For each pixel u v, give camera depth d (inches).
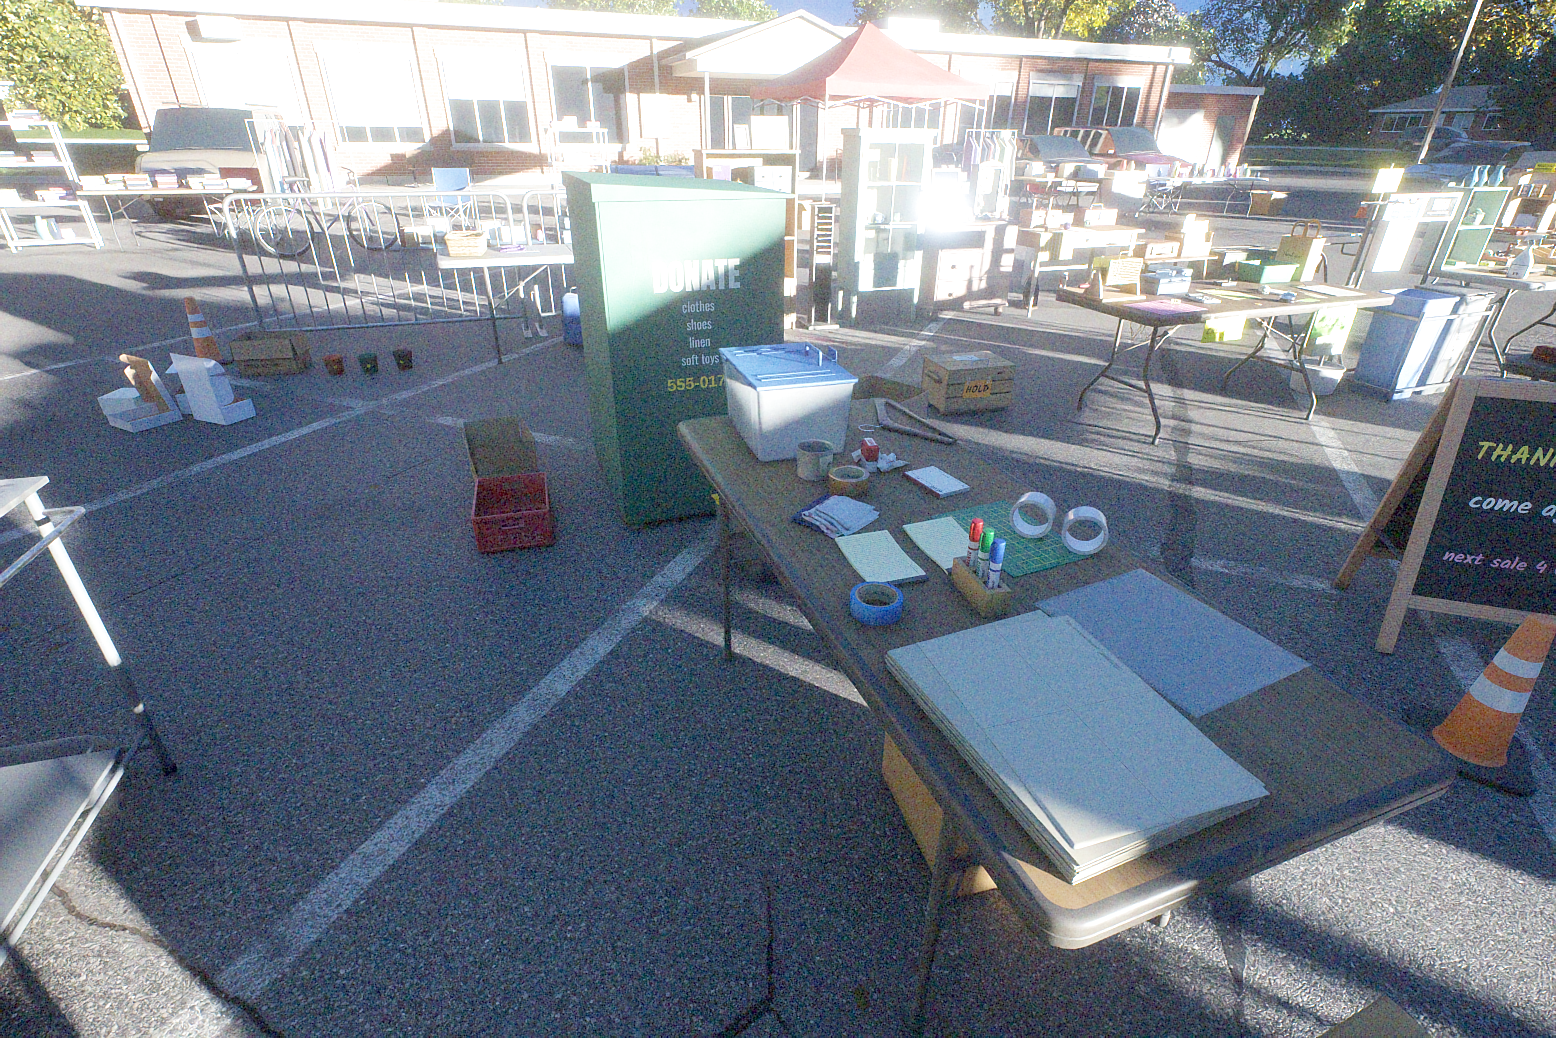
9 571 56.55
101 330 245.87
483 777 79.76
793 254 247.65
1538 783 80.73
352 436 165.69
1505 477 92.25
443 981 60.77
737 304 117.09
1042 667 48.91
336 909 66.21
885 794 78.36
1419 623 106.94
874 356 228.76
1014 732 43.59
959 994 60.33
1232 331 156.45
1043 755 42.00
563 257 208.61
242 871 69.45
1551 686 95.01
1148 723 44.39
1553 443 90.12
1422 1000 60.33
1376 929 65.68
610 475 136.39
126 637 100.56
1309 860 71.84
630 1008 59.08
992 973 61.86
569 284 325.92
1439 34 1371.37
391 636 101.44
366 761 81.57
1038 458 159.12
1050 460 158.23
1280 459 160.18
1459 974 62.24
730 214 110.65
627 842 72.75
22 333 241.28
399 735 85.08
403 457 155.64
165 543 122.96
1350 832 41.10
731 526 117.70
